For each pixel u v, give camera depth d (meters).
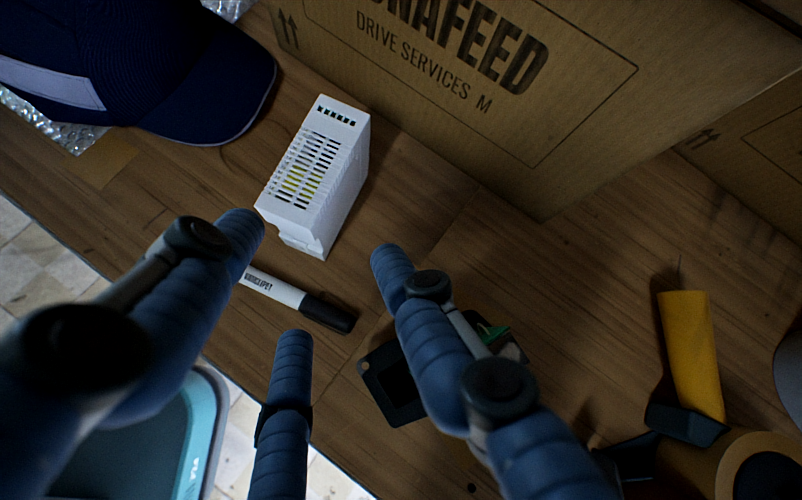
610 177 0.224
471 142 0.277
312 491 0.936
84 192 0.280
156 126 0.283
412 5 0.207
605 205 0.331
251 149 0.305
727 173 0.336
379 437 0.259
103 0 0.219
